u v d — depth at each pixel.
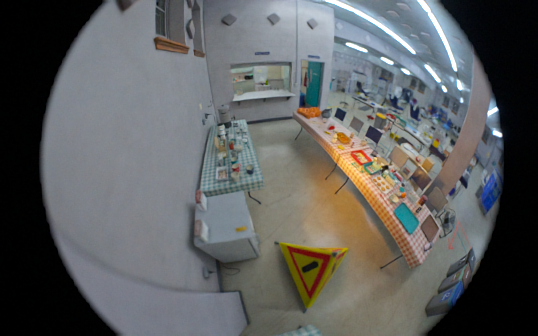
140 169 0.584
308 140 3.615
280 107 4.376
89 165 0.211
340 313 0.832
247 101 3.965
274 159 3.027
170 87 1.032
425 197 0.952
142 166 0.607
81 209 0.130
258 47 3.008
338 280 1.195
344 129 2.561
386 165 1.570
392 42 3.408
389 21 1.723
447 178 1.086
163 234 0.648
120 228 0.320
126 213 0.393
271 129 4.116
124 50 0.299
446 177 1.110
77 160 0.143
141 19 0.294
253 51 3.054
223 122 2.502
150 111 0.720
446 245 0.835
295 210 2.064
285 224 1.888
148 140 0.697
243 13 2.237
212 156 1.936
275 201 2.205
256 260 1.487
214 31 2.390
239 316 0.739
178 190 1.044
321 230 1.778
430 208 1.444
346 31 3.502
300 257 1.163
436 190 1.106
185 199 1.142
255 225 1.882
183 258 0.760
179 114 1.275
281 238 1.724
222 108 2.335
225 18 2.183
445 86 4.179
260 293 1.151
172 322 0.167
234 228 1.032
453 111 5.406
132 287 0.136
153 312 0.135
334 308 0.907
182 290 0.541
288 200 2.213
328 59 3.604
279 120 4.631
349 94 8.997
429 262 0.841
